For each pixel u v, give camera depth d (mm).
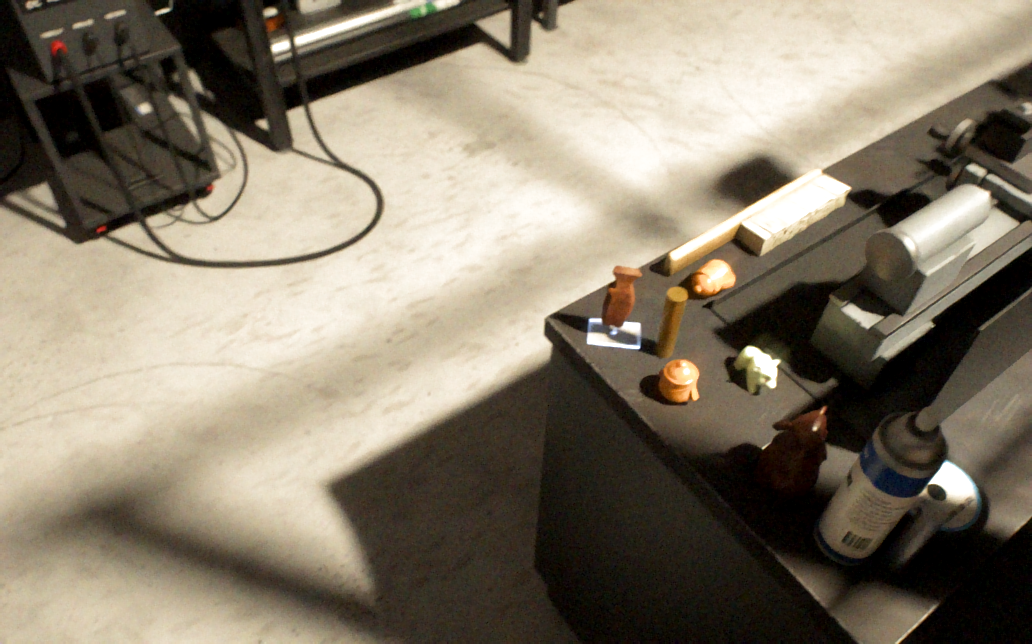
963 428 963
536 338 2135
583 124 2798
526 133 2764
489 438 1920
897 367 997
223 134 2754
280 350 2107
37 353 2100
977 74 3021
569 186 2569
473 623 1624
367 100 2897
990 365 920
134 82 2748
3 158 2667
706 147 2705
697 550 1000
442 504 1803
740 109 2855
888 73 3018
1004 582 1676
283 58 2610
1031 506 892
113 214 2298
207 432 1935
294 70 2610
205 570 1700
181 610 1642
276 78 2485
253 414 1970
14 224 2443
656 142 2726
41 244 2382
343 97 2909
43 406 1985
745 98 2902
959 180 1099
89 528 1764
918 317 942
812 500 899
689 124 2795
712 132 2763
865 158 1322
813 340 1037
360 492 1824
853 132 2761
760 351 1042
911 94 2923
